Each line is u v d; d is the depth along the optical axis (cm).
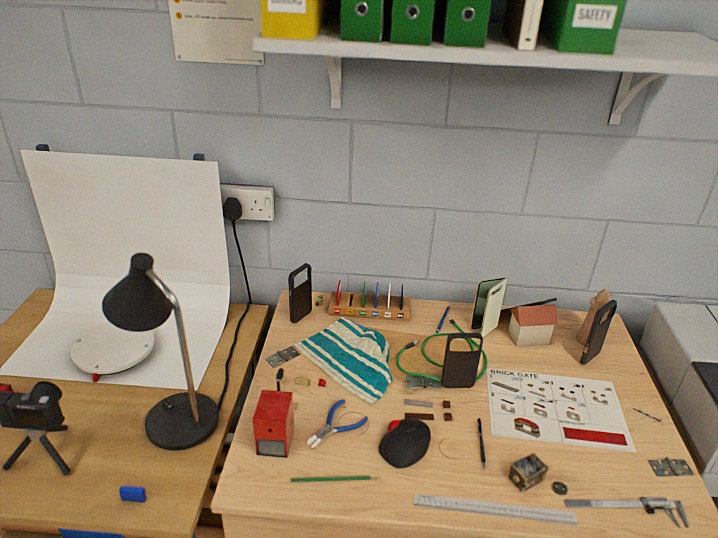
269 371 135.7
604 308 133.1
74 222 153.7
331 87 132.7
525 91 133.3
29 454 120.8
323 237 158.6
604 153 139.8
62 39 134.8
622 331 153.2
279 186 151.2
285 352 141.6
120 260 159.3
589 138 138.1
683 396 132.8
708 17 122.2
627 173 142.1
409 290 166.0
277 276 166.8
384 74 133.6
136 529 107.9
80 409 131.7
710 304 161.0
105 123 145.3
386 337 147.2
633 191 144.6
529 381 135.9
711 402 121.6
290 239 159.7
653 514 107.2
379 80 134.4
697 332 139.4
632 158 140.0
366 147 143.5
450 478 112.3
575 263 157.1
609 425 125.2
